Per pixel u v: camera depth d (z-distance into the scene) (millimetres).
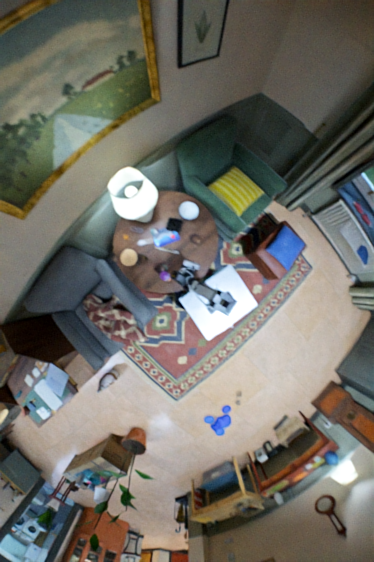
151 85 584
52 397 1262
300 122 1129
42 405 1258
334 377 2019
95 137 670
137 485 1956
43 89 294
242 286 1270
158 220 1324
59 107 406
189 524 1264
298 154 1450
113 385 2017
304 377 2021
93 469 1486
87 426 1994
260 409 2010
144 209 980
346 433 1312
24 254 888
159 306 2040
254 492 1439
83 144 658
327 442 1246
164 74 570
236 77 820
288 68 728
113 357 2027
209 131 1132
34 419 1251
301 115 1066
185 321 2036
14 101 251
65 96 382
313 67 582
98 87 440
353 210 1299
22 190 577
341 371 1879
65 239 1141
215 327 1262
